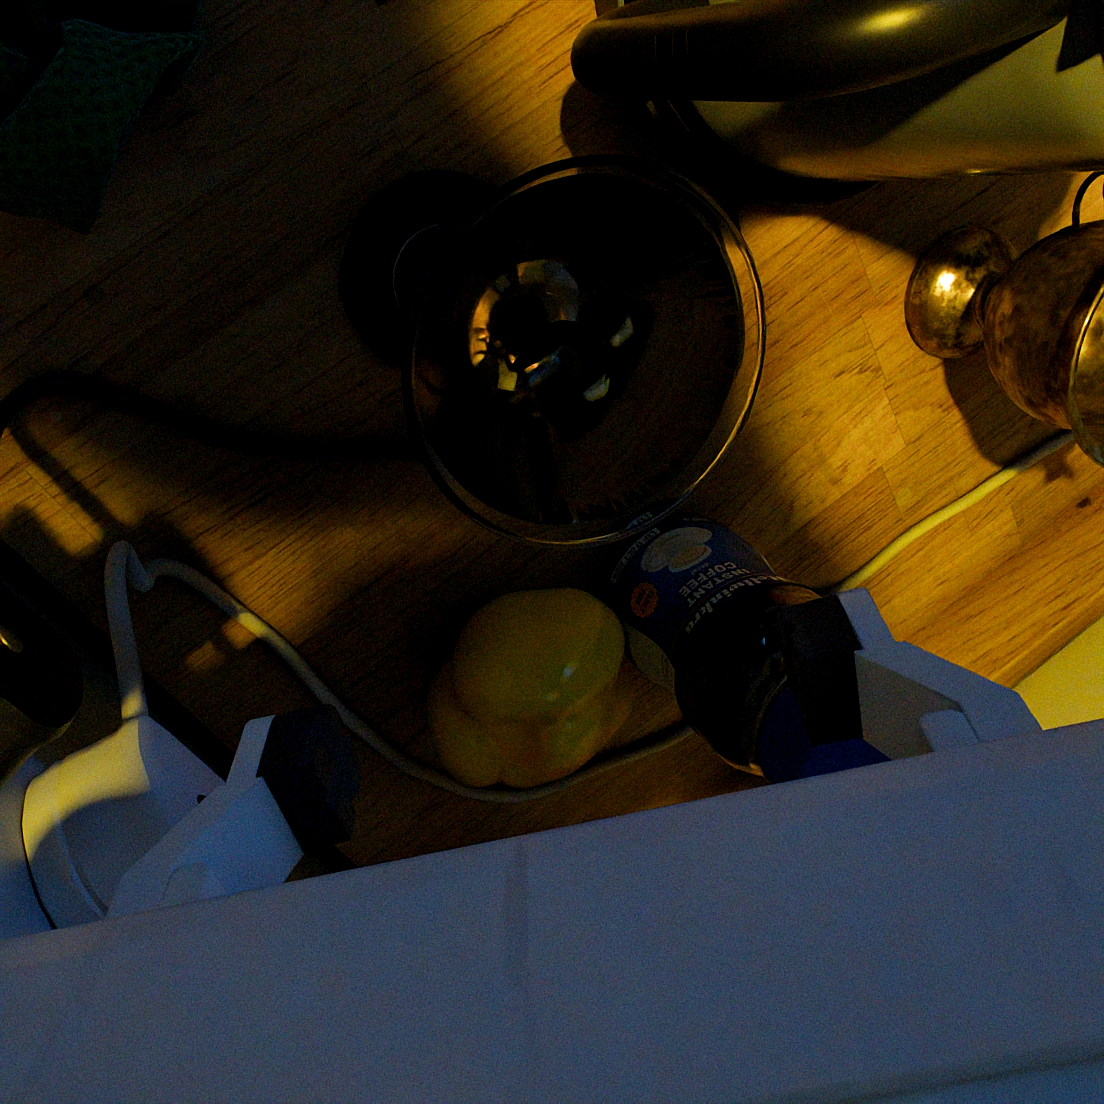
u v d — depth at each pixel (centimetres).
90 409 38.3
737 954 10.5
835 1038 9.5
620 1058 9.8
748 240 46.2
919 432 54.7
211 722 45.3
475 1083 10.0
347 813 17.0
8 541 39.1
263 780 16.0
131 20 33.2
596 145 41.8
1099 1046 9.0
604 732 44.0
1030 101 27.1
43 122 29.2
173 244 37.2
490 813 53.6
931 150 32.1
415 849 52.6
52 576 40.2
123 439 39.2
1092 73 25.0
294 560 43.8
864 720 15.8
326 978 11.4
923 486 56.3
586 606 44.9
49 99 29.1
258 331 39.5
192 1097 10.6
